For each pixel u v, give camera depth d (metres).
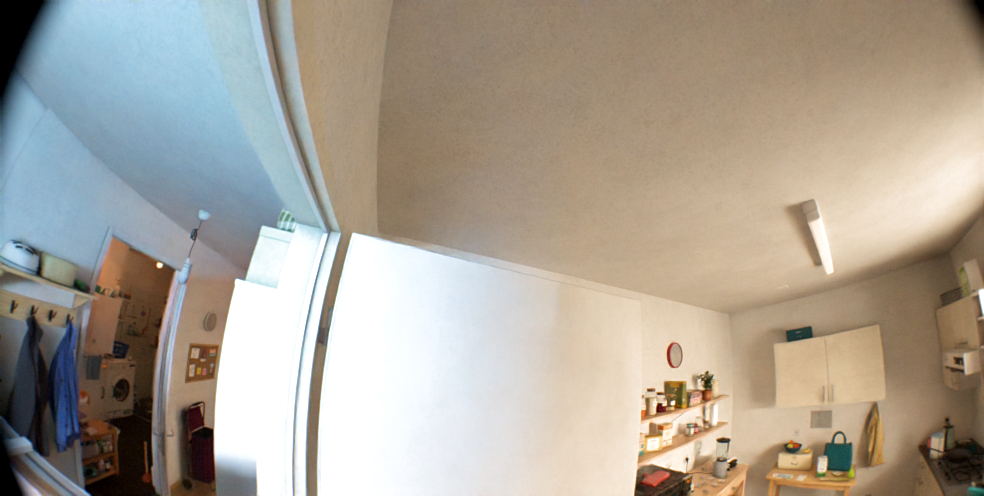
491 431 0.589
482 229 1.289
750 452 2.100
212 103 0.463
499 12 0.386
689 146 0.649
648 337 2.073
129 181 0.663
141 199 0.847
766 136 0.525
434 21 0.401
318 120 0.280
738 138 0.568
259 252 0.675
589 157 0.769
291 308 0.481
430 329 0.594
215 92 0.432
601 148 0.725
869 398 0.968
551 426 0.663
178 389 1.335
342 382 0.473
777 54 0.311
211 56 0.327
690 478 1.335
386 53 0.463
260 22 0.118
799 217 0.820
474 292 0.669
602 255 1.475
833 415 1.365
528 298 0.737
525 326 0.710
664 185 0.839
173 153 0.600
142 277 1.974
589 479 0.667
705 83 0.451
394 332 0.554
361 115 0.488
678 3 0.305
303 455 0.402
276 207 1.123
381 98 0.585
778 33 0.269
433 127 0.693
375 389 0.501
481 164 0.843
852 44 0.182
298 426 0.418
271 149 0.291
